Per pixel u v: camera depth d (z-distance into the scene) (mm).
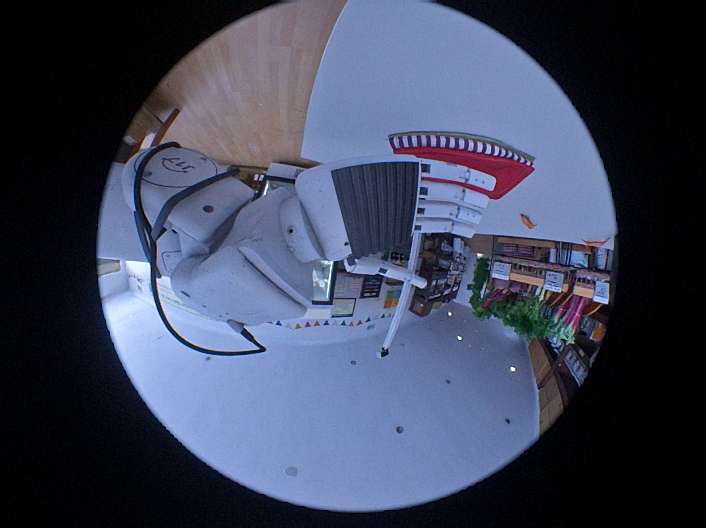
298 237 62
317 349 1861
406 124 92
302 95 279
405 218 85
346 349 2047
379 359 1824
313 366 1398
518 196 86
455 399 550
